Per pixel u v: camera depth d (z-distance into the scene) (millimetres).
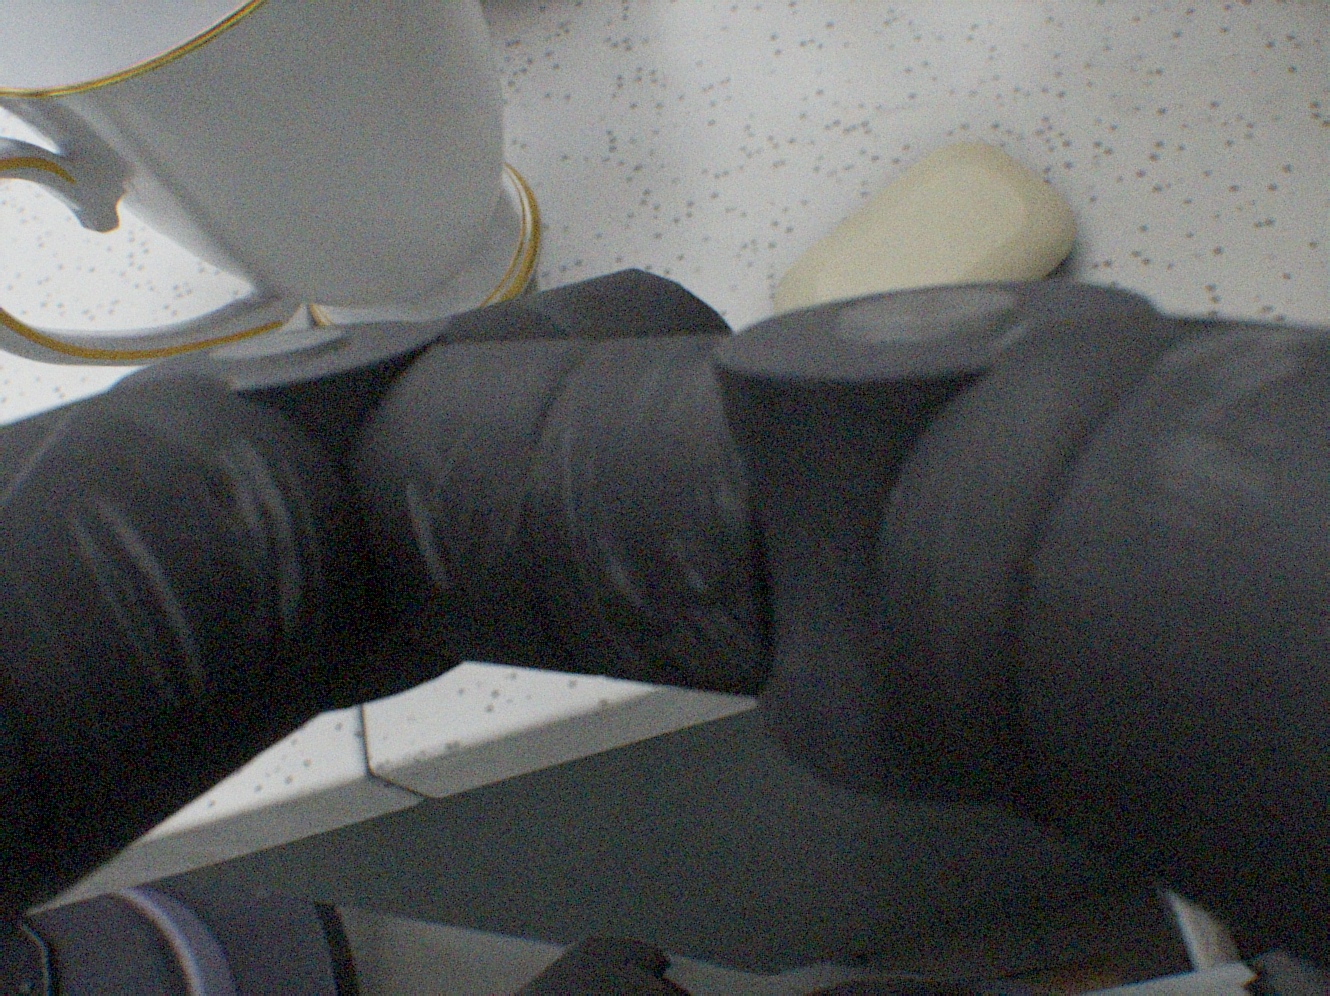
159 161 182
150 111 171
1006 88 247
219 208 194
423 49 191
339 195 197
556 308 68
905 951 990
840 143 252
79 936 1027
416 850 313
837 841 439
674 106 268
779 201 251
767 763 310
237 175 187
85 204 187
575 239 261
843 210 246
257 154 184
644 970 70
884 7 263
